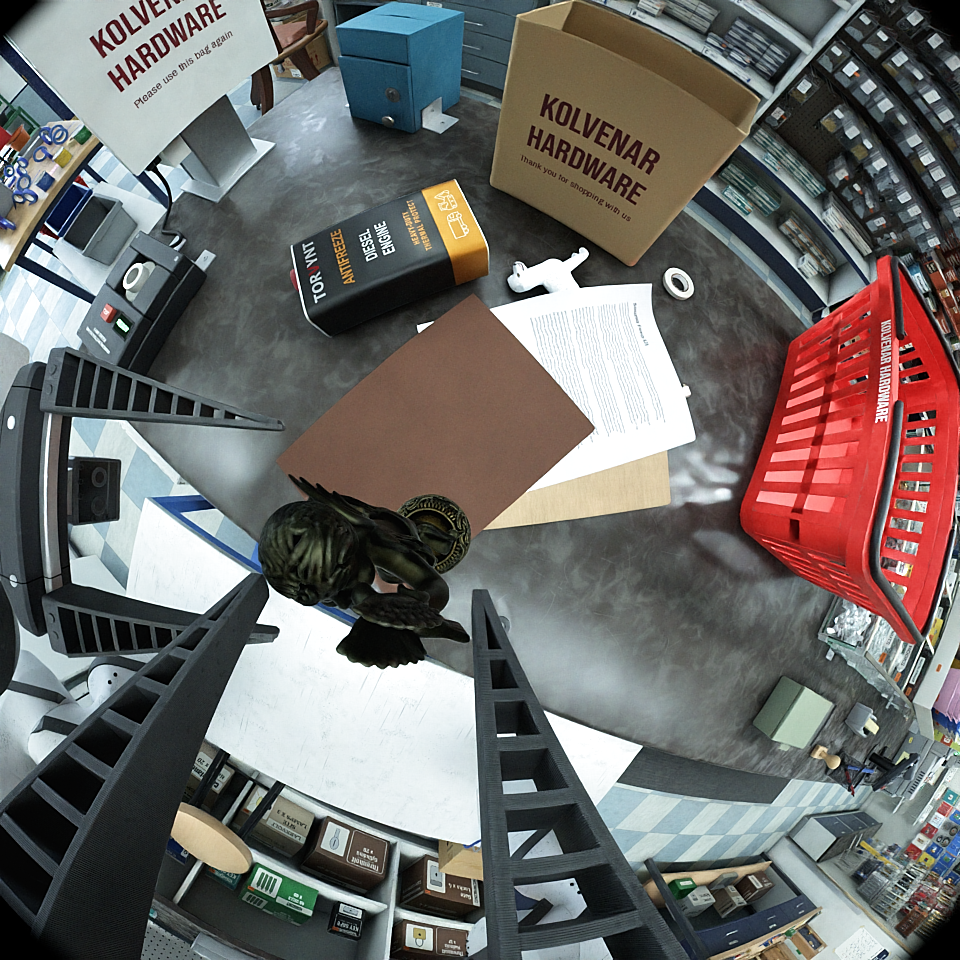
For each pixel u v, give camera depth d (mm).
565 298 369
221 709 487
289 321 372
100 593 104
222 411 117
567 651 390
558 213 388
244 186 367
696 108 166
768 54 485
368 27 213
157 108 161
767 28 399
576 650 391
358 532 109
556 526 392
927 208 422
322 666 510
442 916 846
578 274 402
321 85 379
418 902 843
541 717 55
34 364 73
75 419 1084
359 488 375
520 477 384
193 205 359
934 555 224
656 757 1282
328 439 373
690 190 249
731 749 411
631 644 397
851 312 318
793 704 364
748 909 964
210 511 1160
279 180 372
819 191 898
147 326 311
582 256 373
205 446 360
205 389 361
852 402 434
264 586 89
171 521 492
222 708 488
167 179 1138
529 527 390
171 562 489
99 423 1104
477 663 68
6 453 66
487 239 394
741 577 413
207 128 257
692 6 474
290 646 506
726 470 413
